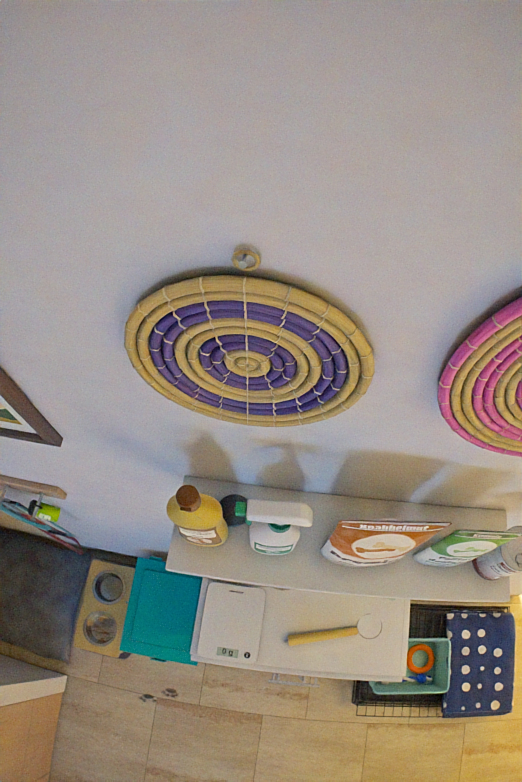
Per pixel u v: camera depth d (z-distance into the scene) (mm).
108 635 1833
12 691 1303
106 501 1078
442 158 228
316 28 176
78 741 1631
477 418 452
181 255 329
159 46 192
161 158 256
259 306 347
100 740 1642
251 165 254
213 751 1645
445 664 1652
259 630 1164
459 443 540
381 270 315
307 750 1650
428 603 1980
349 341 371
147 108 225
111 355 469
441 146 222
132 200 287
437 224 270
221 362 434
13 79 207
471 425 465
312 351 394
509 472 602
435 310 342
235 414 513
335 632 1154
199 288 332
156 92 216
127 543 1672
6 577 1899
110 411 595
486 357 356
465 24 159
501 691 1641
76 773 1550
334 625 1186
